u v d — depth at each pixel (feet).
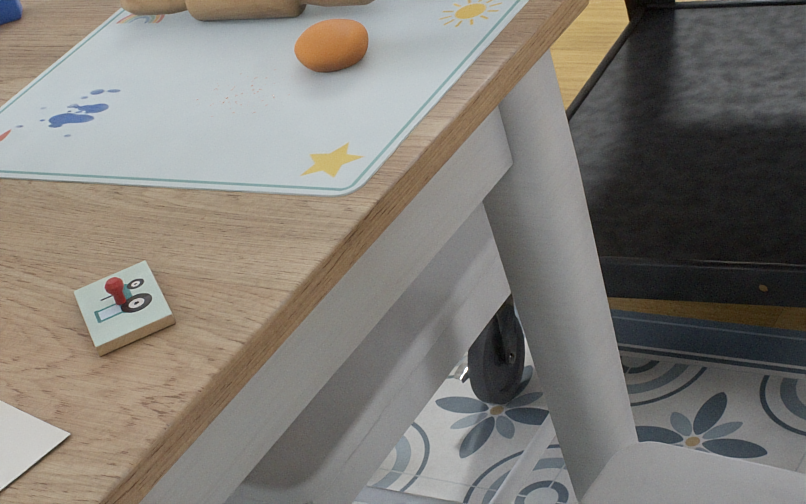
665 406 6.845
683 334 7.207
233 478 3.639
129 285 3.673
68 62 4.876
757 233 6.521
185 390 3.325
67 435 3.294
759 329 7.093
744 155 7.018
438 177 4.194
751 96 7.407
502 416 7.080
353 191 3.797
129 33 4.933
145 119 4.408
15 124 4.612
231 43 4.667
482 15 4.372
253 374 3.437
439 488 6.806
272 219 3.798
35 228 4.080
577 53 9.654
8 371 3.567
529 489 6.652
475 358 6.934
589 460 5.030
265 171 3.983
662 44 8.045
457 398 7.268
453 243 5.392
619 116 7.580
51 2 5.348
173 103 4.443
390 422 4.988
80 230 4.008
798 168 6.824
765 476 4.116
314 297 3.582
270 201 3.871
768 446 6.481
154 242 3.860
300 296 3.542
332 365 3.898
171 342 3.486
